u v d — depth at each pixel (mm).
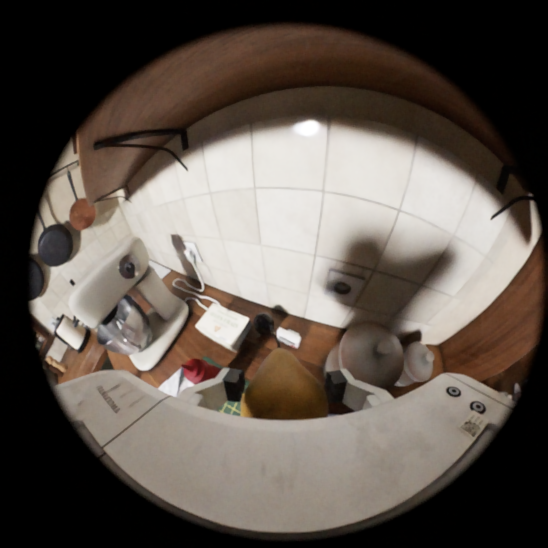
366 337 219
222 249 371
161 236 463
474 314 175
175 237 423
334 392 64
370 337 218
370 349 200
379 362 181
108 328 210
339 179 166
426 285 212
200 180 232
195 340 385
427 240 161
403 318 303
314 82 61
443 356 265
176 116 82
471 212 82
